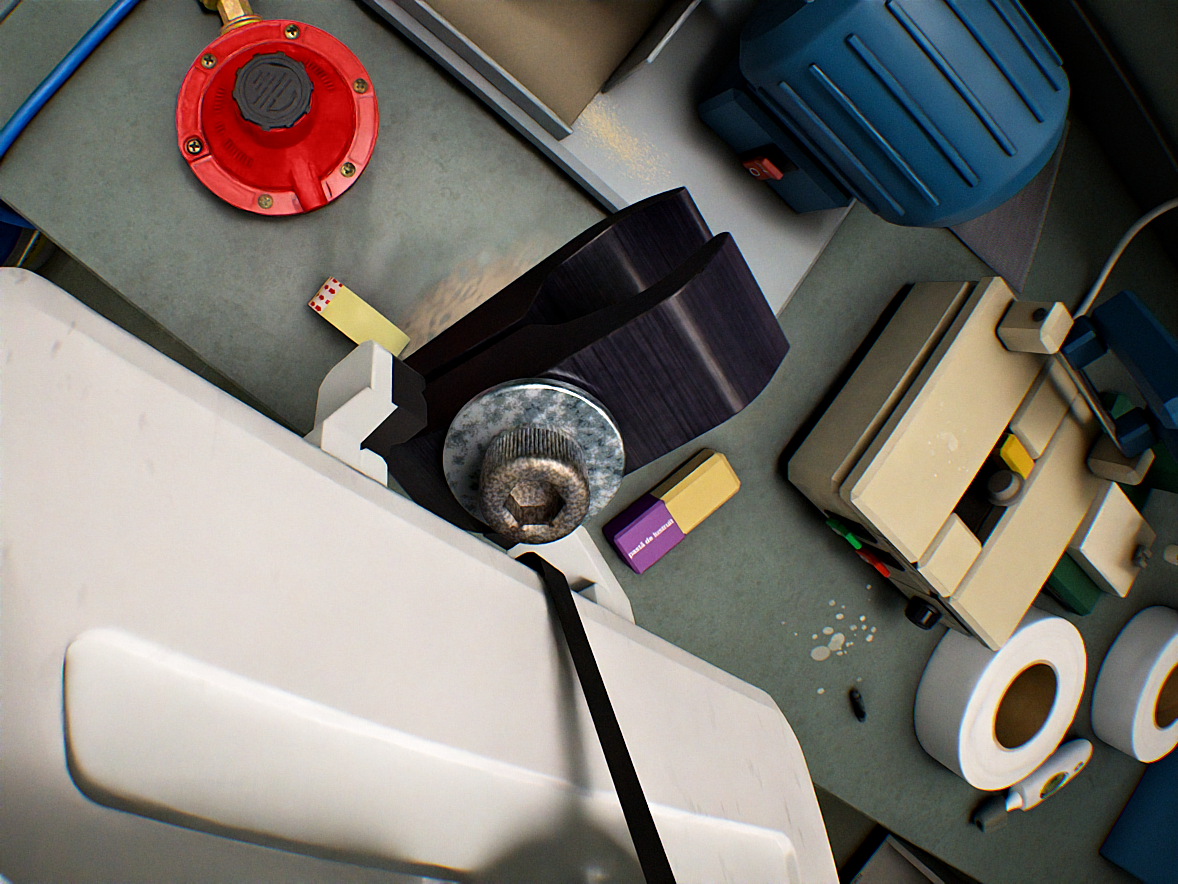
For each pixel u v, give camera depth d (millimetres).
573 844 93
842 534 471
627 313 137
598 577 160
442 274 437
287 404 419
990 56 291
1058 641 523
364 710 79
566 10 412
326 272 420
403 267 431
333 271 421
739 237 450
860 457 439
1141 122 518
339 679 79
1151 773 657
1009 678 510
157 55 389
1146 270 597
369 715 79
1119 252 546
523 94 391
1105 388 588
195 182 399
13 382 68
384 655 87
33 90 374
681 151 437
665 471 480
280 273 414
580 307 189
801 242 461
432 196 432
